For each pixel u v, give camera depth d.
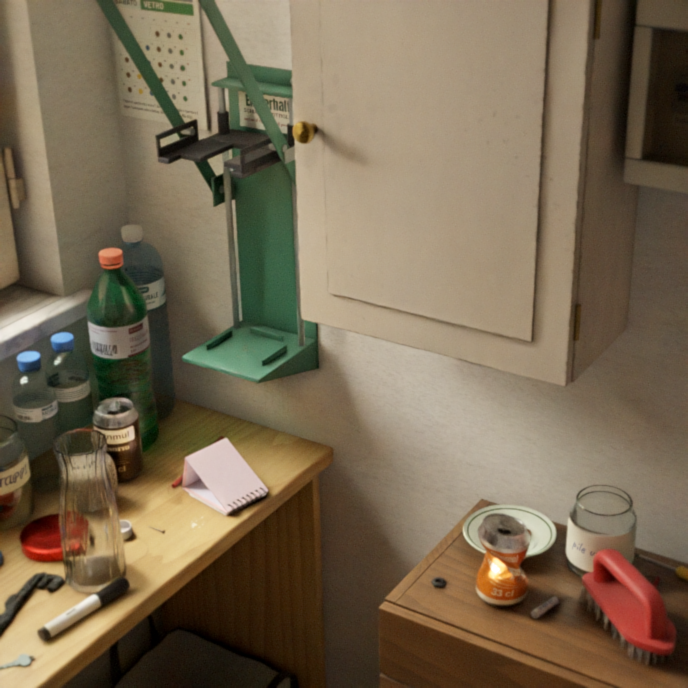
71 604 1.608
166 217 1.952
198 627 2.256
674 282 1.529
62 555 1.690
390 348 1.810
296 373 1.851
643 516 1.685
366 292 1.548
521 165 1.364
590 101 1.315
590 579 1.573
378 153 1.460
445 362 1.766
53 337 1.825
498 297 1.446
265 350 1.846
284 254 1.845
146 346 1.873
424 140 1.419
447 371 1.770
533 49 1.305
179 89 1.829
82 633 1.556
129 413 1.827
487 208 1.408
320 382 1.910
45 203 1.857
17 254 1.936
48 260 1.902
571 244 1.372
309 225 1.560
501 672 1.521
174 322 2.033
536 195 1.369
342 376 1.881
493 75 1.341
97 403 2.036
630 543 1.611
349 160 1.486
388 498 1.926
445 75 1.373
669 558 1.671
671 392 1.590
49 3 1.757
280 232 1.833
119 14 1.586
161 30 1.805
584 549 1.612
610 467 1.683
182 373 2.069
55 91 1.804
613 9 1.308
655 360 1.585
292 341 1.871
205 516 1.781
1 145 1.860
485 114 1.364
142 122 1.903
